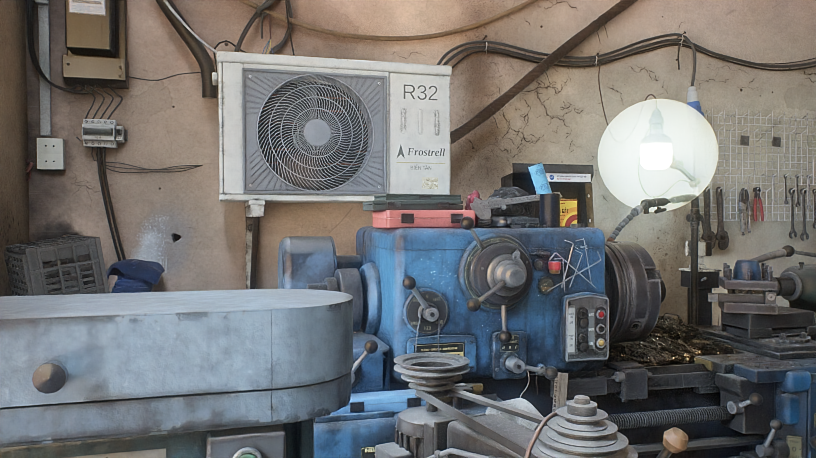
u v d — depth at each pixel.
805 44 2.811
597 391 1.490
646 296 1.598
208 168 2.201
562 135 2.532
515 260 1.364
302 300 0.767
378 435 1.276
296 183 1.970
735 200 2.739
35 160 2.069
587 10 2.547
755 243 2.769
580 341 1.450
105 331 0.653
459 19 2.415
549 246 1.449
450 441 1.055
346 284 1.478
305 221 2.287
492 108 2.321
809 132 2.827
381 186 1.968
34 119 2.066
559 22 2.518
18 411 0.637
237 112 1.863
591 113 2.561
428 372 1.142
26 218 2.043
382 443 1.278
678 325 1.833
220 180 1.856
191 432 0.706
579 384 1.478
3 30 1.845
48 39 2.059
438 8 2.394
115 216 2.131
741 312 1.656
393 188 1.984
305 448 0.766
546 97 2.511
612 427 0.864
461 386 1.351
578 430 0.846
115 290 1.959
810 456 1.517
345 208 2.322
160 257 2.169
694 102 2.594
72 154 2.095
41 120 2.058
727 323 1.720
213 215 2.208
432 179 2.014
